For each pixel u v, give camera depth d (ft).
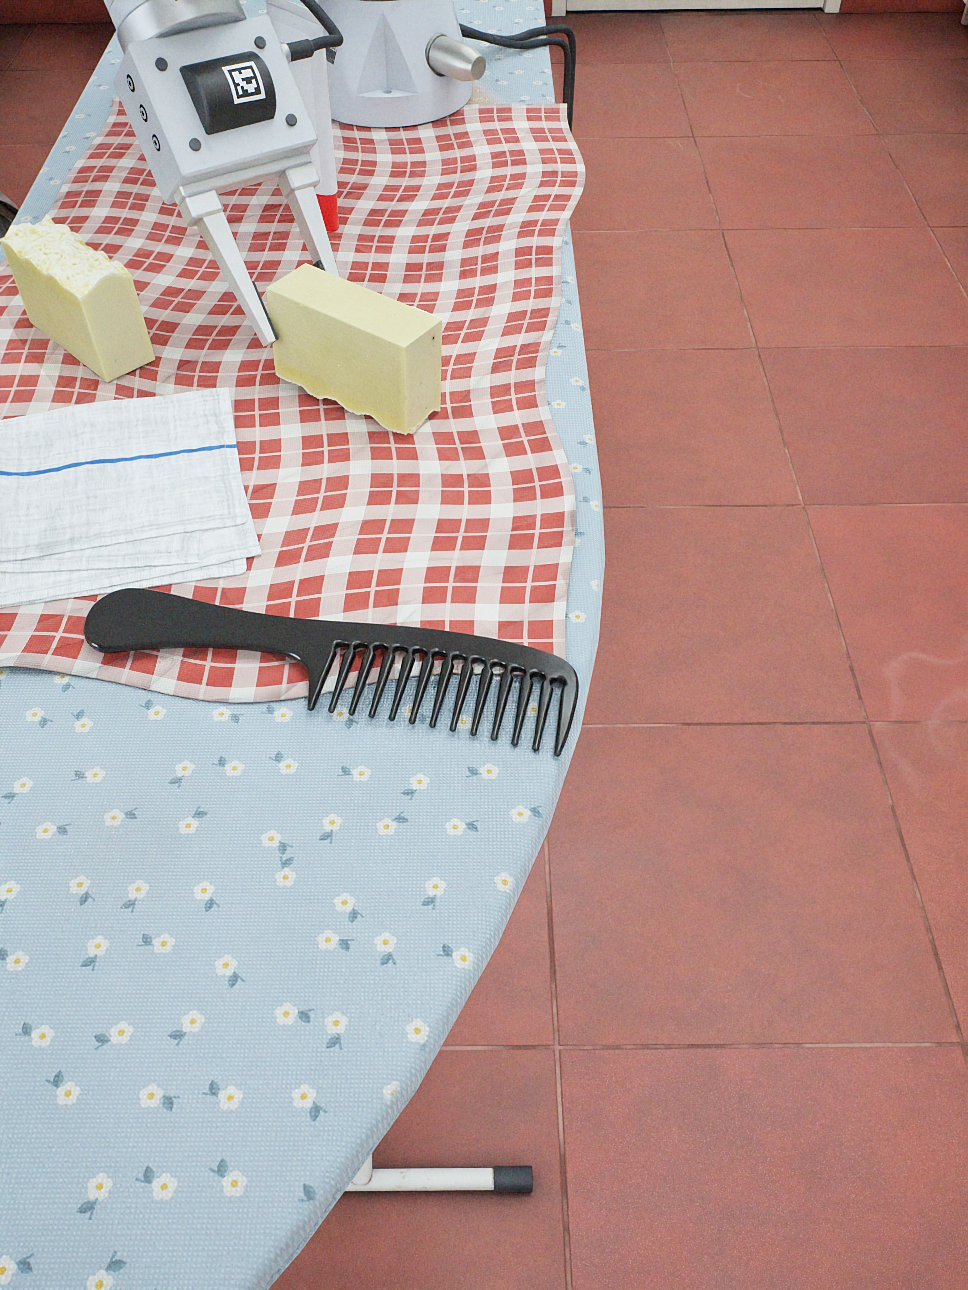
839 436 6.471
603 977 4.301
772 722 5.108
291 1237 1.144
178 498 1.851
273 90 1.867
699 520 6.010
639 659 5.364
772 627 5.491
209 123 1.836
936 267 7.679
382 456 1.940
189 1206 1.150
